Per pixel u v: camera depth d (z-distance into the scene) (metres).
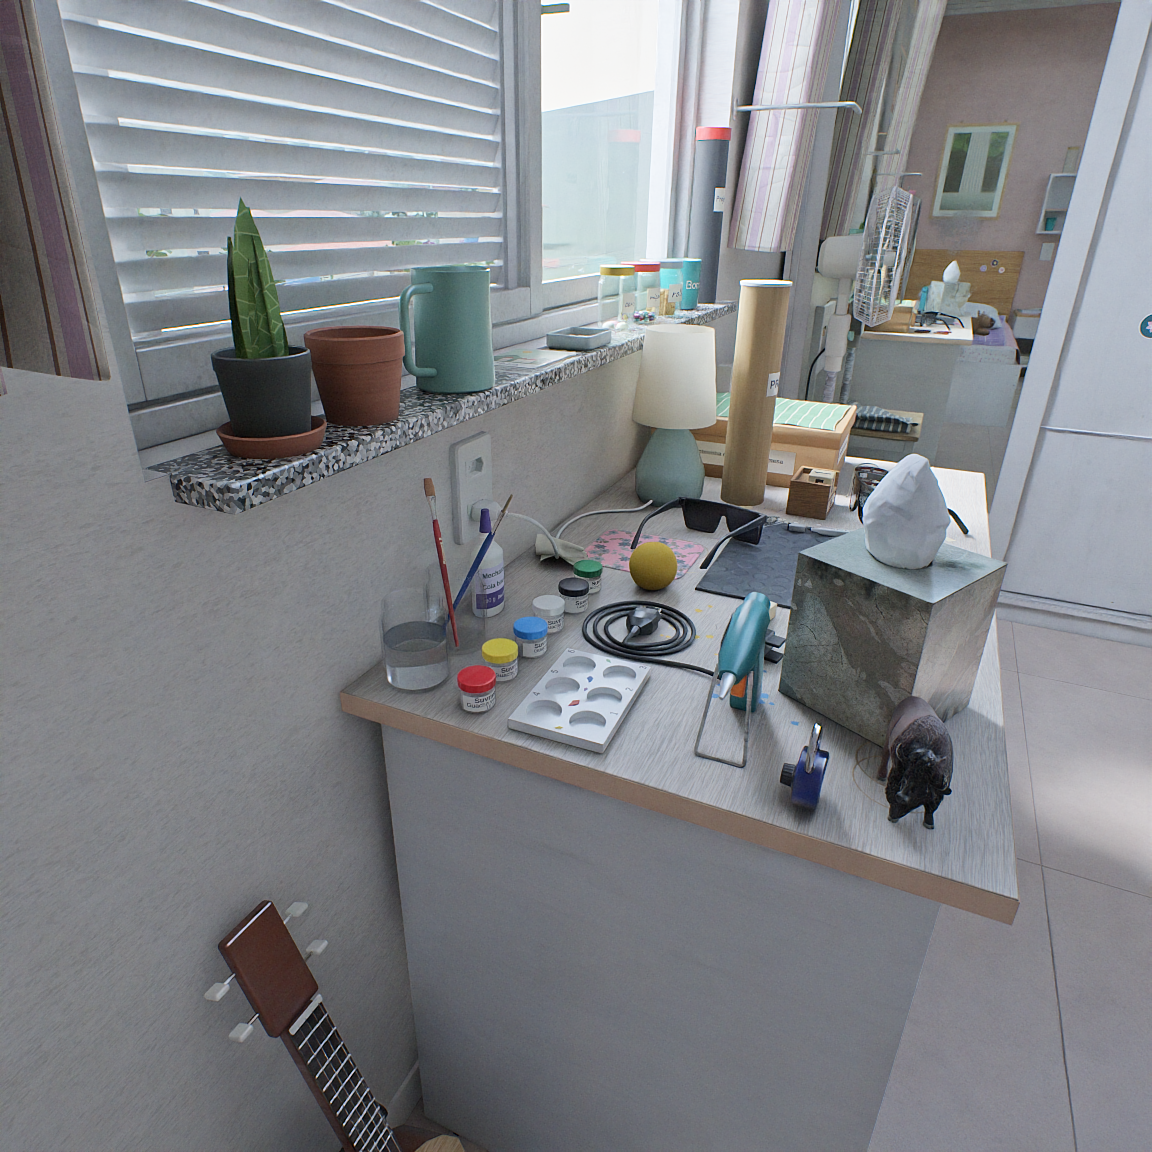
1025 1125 1.100
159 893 0.619
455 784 0.794
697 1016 0.772
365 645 0.808
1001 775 0.661
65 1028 0.563
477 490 0.937
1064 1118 1.109
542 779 0.737
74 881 0.547
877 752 0.688
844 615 0.687
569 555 1.046
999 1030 1.228
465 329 0.784
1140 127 1.914
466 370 0.800
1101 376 2.141
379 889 0.925
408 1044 1.072
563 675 0.777
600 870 0.751
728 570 1.027
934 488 0.654
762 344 1.160
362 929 0.907
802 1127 0.768
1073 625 2.399
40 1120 0.559
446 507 0.900
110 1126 0.618
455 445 0.882
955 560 0.694
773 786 0.645
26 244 0.354
